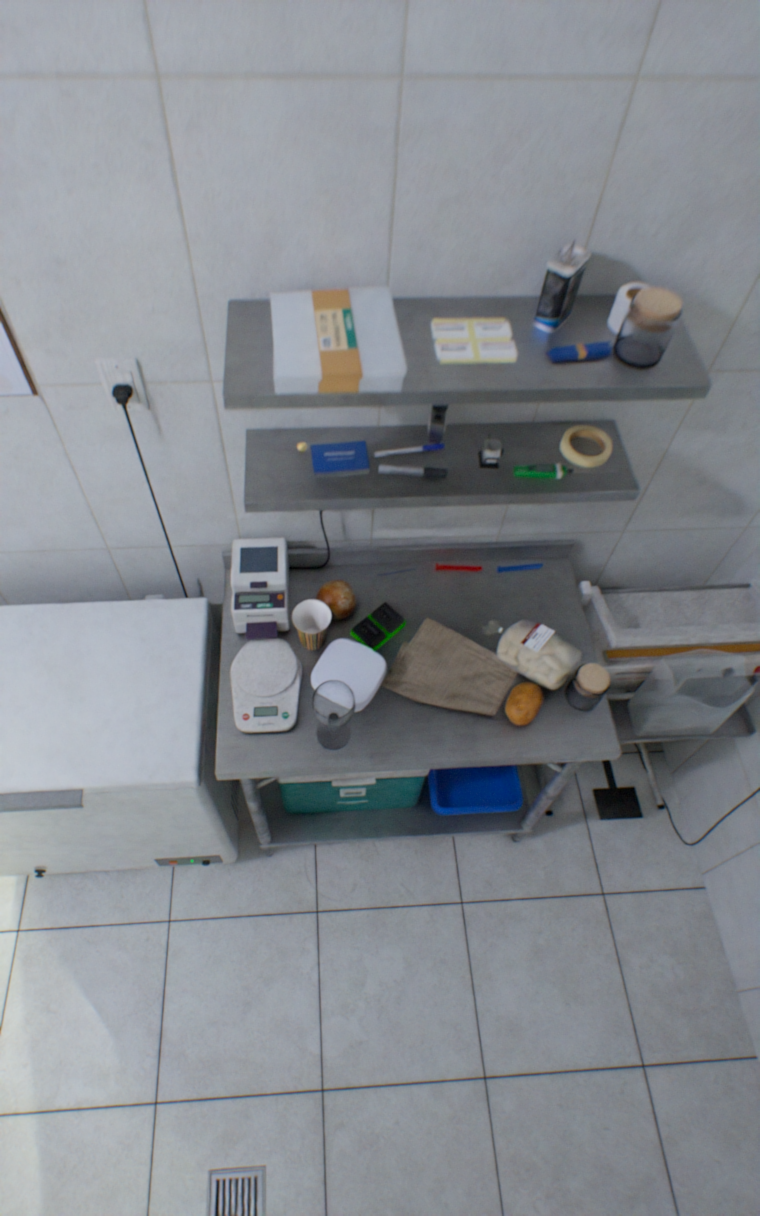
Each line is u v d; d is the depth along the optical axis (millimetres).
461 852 2349
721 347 1405
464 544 1854
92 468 1568
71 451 1523
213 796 1796
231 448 1545
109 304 1244
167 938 2186
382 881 2293
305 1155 1912
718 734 1920
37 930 2188
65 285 1209
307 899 2257
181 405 1439
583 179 1119
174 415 1459
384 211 1140
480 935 2215
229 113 1010
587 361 1187
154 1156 1902
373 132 1043
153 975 2131
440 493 1418
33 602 1977
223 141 1040
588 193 1137
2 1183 1863
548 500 1442
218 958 2160
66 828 1825
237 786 2295
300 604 1686
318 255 1194
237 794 2288
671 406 1526
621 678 1855
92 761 1596
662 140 1078
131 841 1957
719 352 1415
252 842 2347
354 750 1606
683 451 1643
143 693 1688
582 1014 2108
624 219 1177
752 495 1791
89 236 1143
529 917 2247
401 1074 2016
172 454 1549
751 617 1886
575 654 1651
